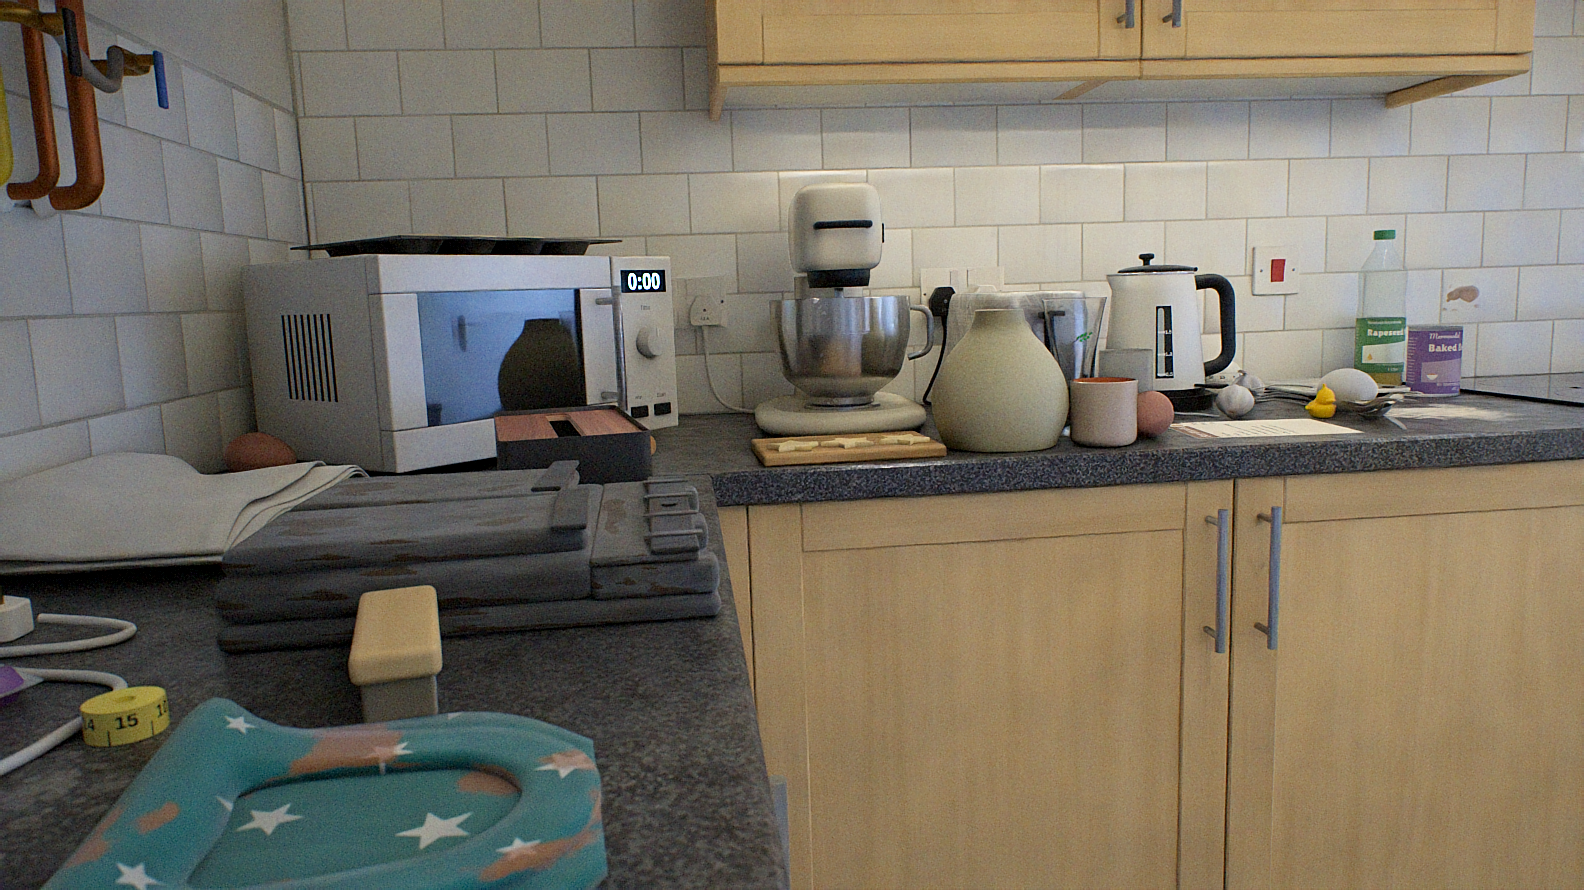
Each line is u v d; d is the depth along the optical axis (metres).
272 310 1.326
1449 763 1.388
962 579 1.282
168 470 1.015
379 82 1.683
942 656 1.293
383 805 0.420
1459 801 1.397
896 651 1.286
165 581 0.804
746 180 1.765
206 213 1.336
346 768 0.443
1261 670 1.335
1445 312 1.929
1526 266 1.935
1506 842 1.414
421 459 1.215
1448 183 1.896
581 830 0.387
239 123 1.453
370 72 1.680
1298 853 1.383
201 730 0.440
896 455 1.254
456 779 0.439
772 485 1.216
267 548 0.628
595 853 0.375
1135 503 1.287
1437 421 1.416
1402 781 1.384
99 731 0.497
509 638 0.639
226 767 0.428
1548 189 1.917
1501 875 1.420
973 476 1.240
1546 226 1.926
